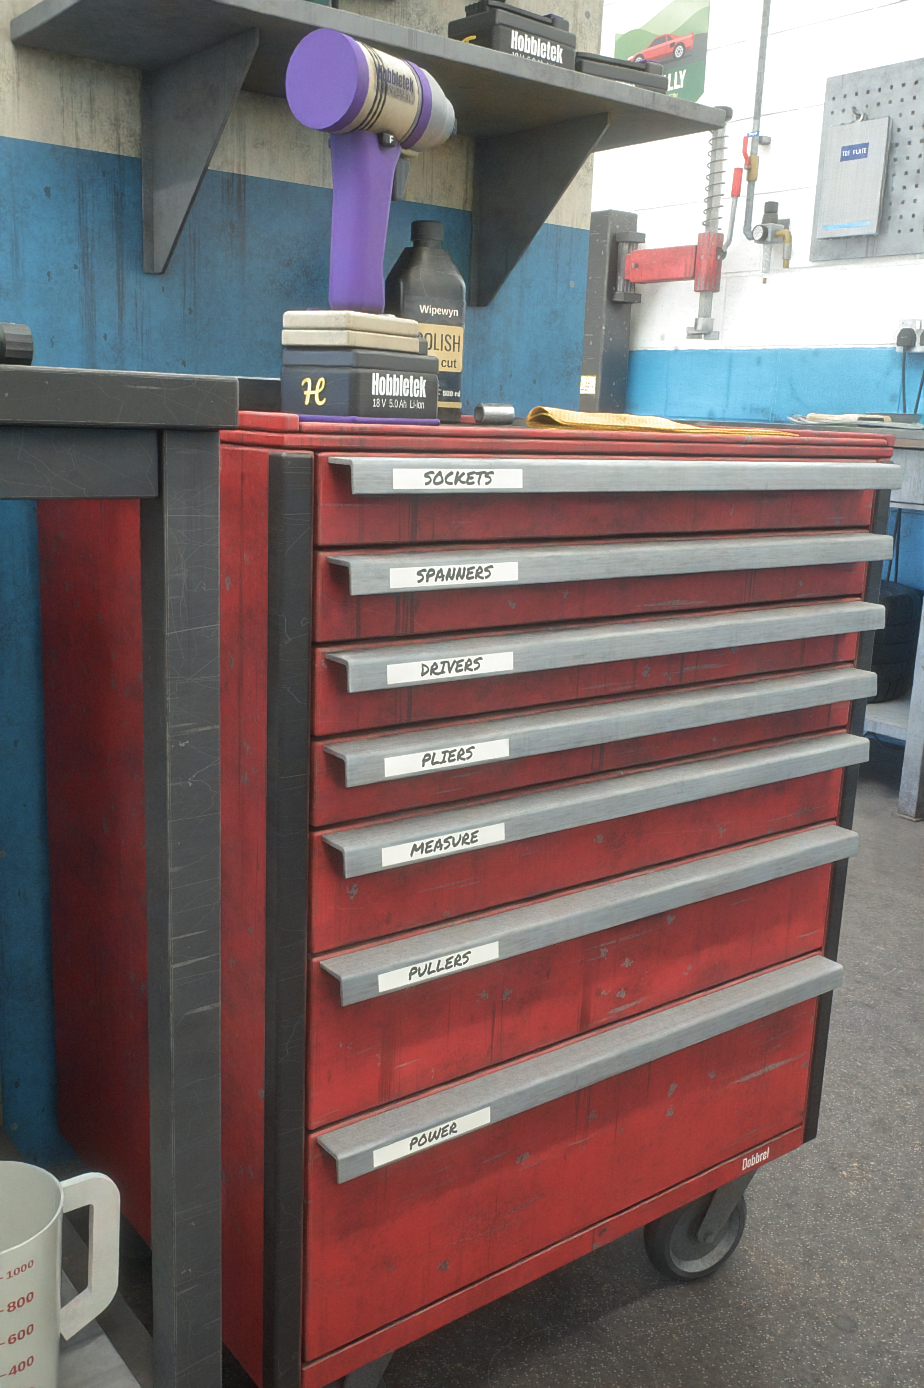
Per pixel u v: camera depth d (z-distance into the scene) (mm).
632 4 4192
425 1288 1038
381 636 879
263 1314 960
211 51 1086
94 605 1085
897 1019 1985
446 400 1303
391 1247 1005
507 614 945
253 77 1187
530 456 928
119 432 706
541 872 1022
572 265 1536
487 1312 1304
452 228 1420
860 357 3653
